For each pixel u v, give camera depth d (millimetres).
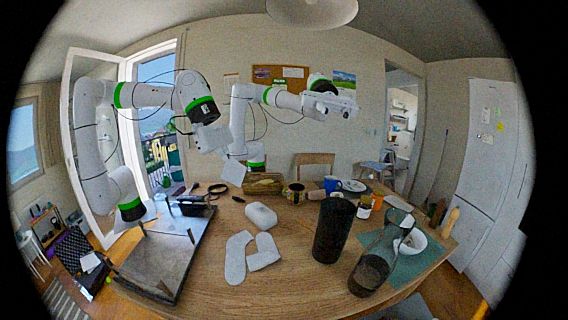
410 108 3144
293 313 255
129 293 210
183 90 366
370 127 1527
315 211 680
